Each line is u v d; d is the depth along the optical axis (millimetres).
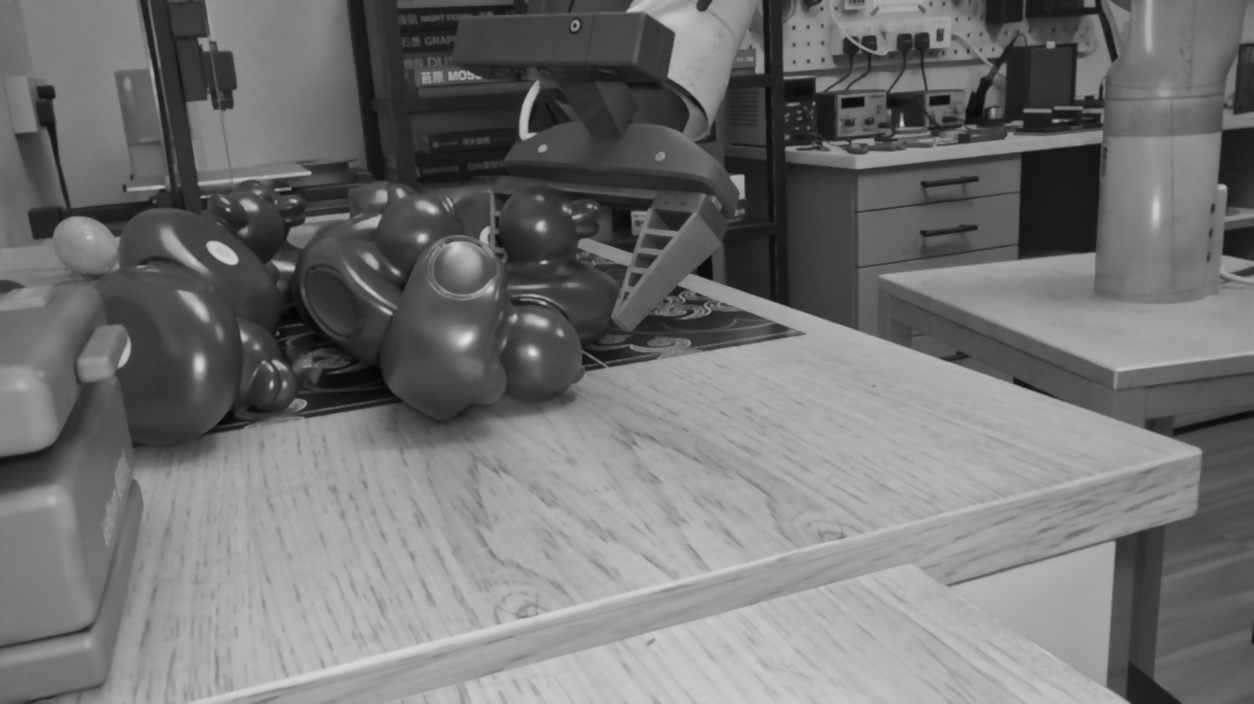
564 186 613
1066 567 369
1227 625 1739
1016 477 355
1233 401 759
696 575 301
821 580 317
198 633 286
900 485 355
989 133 2143
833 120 2387
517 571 310
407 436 437
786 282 2235
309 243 575
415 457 411
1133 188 891
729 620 275
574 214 545
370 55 2206
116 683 264
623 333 583
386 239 508
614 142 583
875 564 323
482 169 2164
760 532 326
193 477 405
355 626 285
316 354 580
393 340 427
